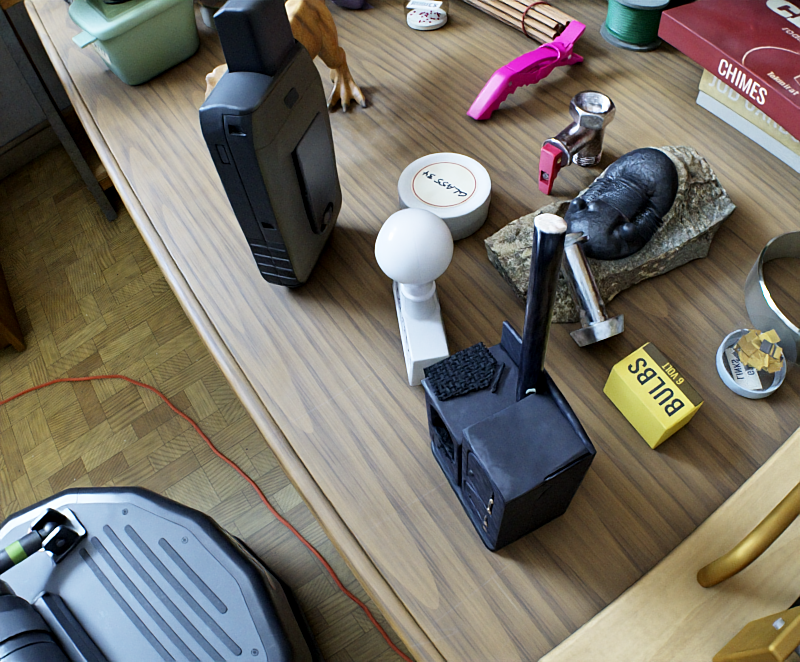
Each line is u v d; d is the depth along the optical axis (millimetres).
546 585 257
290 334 331
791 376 298
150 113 443
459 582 261
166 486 1005
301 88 262
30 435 1067
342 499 283
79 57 505
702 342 312
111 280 1244
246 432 1049
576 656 223
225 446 1038
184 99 448
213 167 403
